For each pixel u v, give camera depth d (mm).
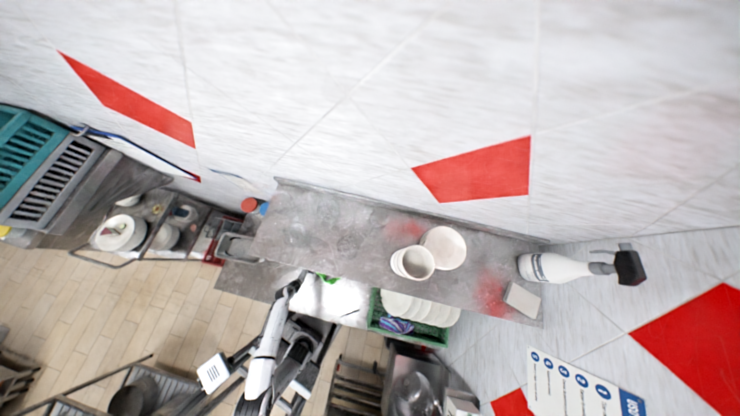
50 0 197
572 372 455
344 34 175
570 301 501
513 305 509
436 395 952
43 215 575
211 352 1703
